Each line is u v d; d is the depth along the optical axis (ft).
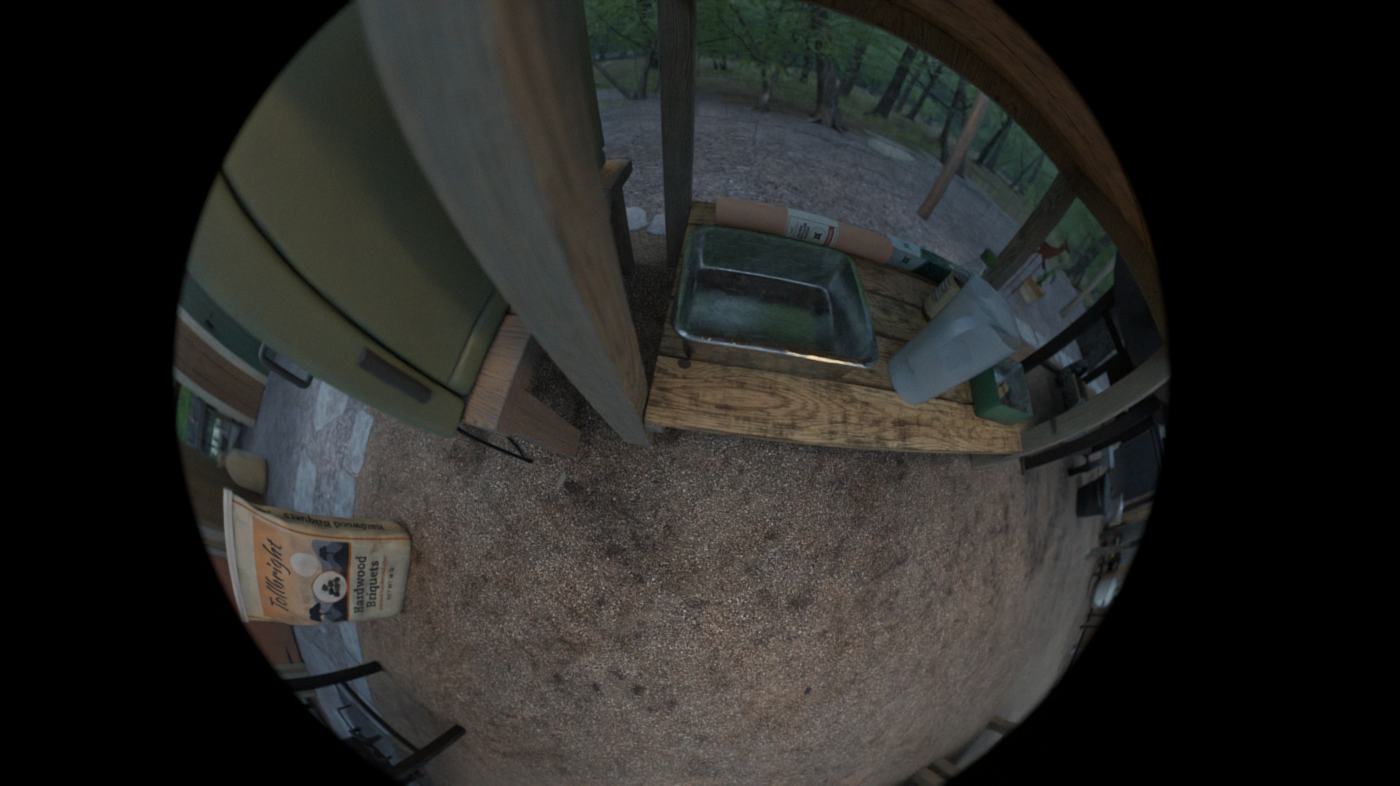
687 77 1.106
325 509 1.553
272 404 2.137
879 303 1.748
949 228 3.696
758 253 1.665
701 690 1.220
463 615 1.400
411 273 0.589
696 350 1.424
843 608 1.457
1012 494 1.562
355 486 1.773
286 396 2.242
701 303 1.720
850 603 1.468
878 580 1.519
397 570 1.353
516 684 1.138
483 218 0.349
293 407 2.145
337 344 0.375
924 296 1.807
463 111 0.176
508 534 1.772
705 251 1.731
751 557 1.718
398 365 0.606
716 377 1.519
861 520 1.764
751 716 1.041
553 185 0.328
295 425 1.999
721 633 1.463
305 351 0.275
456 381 0.890
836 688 1.074
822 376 1.445
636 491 1.943
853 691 1.013
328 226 0.258
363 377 0.474
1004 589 1.030
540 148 0.268
